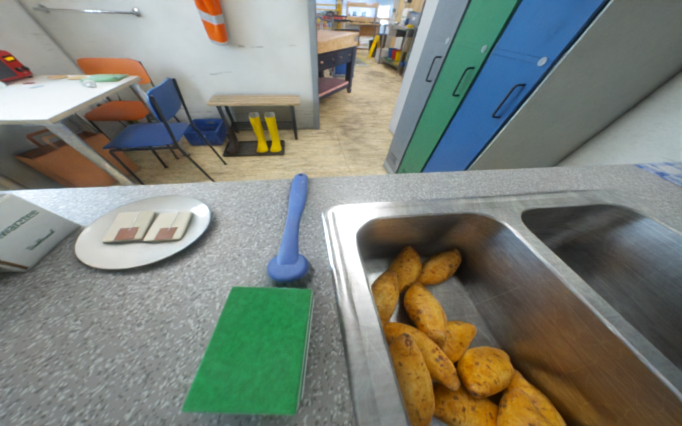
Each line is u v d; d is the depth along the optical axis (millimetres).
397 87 3928
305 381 170
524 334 287
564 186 378
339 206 315
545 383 265
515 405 233
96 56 1670
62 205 303
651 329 330
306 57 1835
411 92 1317
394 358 230
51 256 243
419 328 299
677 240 302
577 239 409
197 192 333
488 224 323
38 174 1384
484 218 321
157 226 267
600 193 361
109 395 160
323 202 326
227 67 1834
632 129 746
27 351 178
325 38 2459
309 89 2073
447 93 1001
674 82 652
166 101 1151
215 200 321
